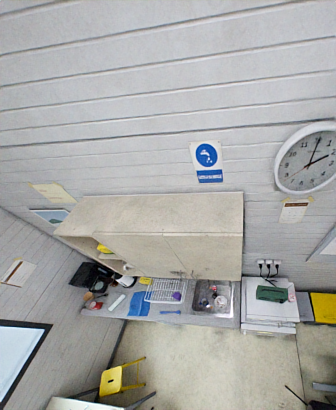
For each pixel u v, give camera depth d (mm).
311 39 423
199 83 514
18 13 429
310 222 1029
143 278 1826
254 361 2086
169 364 2165
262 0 381
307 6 383
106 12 414
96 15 420
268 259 1519
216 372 2065
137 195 941
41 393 1447
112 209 893
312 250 1314
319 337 2156
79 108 602
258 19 404
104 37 452
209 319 1582
